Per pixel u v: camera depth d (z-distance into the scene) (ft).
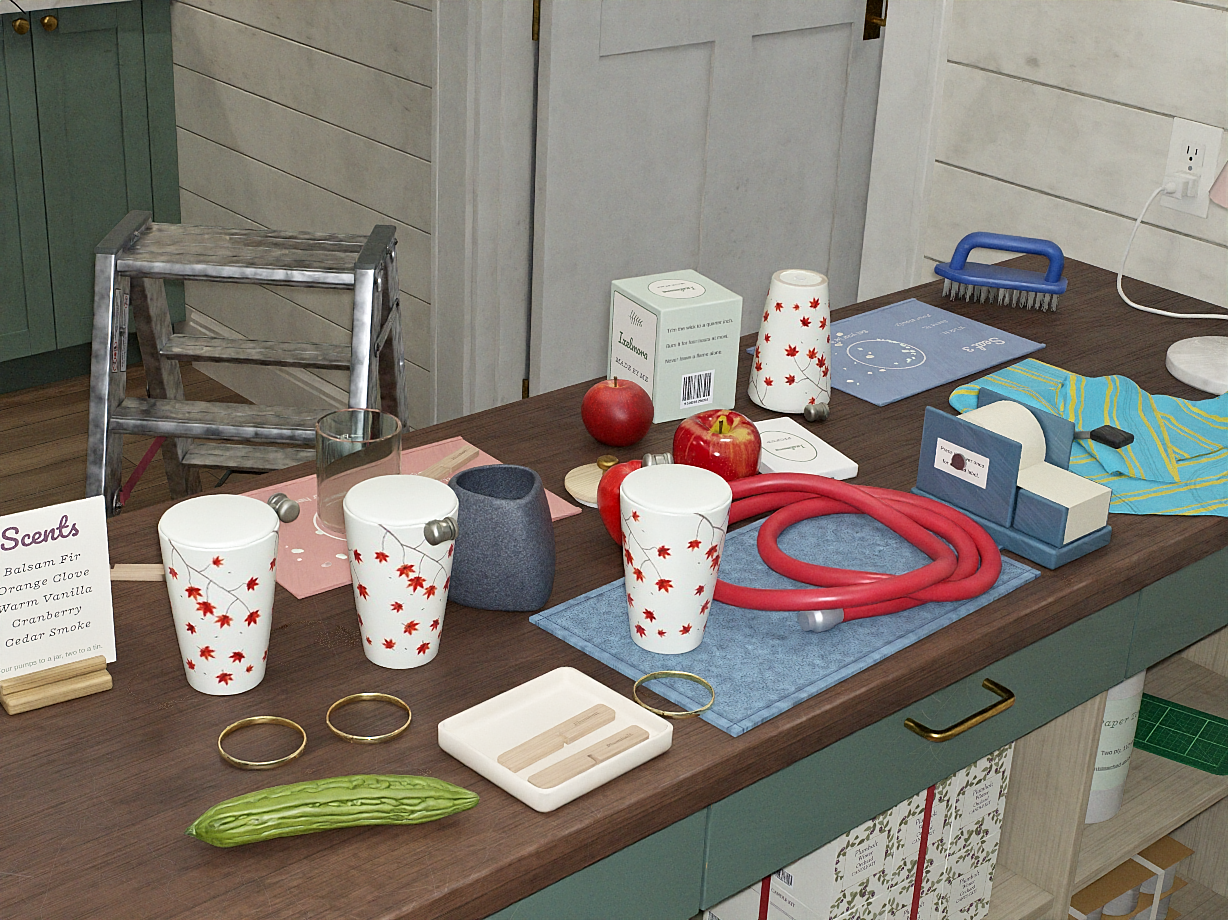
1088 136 8.122
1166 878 7.674
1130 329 7.519
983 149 8.554
